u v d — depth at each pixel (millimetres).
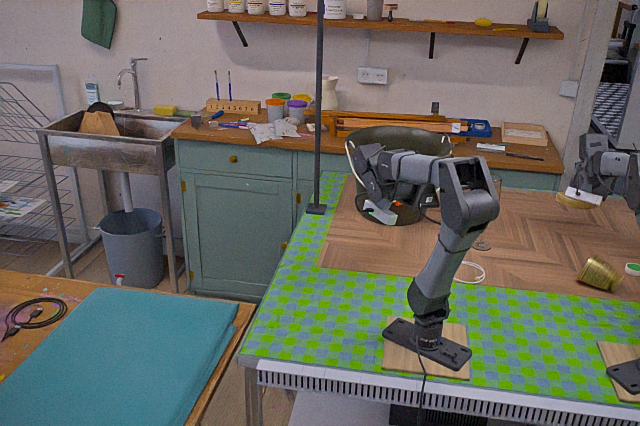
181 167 2558
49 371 1358
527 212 1891
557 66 2488
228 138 2428
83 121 2774
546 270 1570
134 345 1451
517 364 1230
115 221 3029
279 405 2291
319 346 1266
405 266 1569
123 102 2908
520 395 1152
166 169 2586
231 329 1520
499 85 2568
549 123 2598
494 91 2583
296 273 1529
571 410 1120
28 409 1253
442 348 1242
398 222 1769
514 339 1305
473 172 1062
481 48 2515
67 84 2970
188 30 2728
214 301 1605
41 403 1270
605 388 1172
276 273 1526
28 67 2900
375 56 2616
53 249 3324
